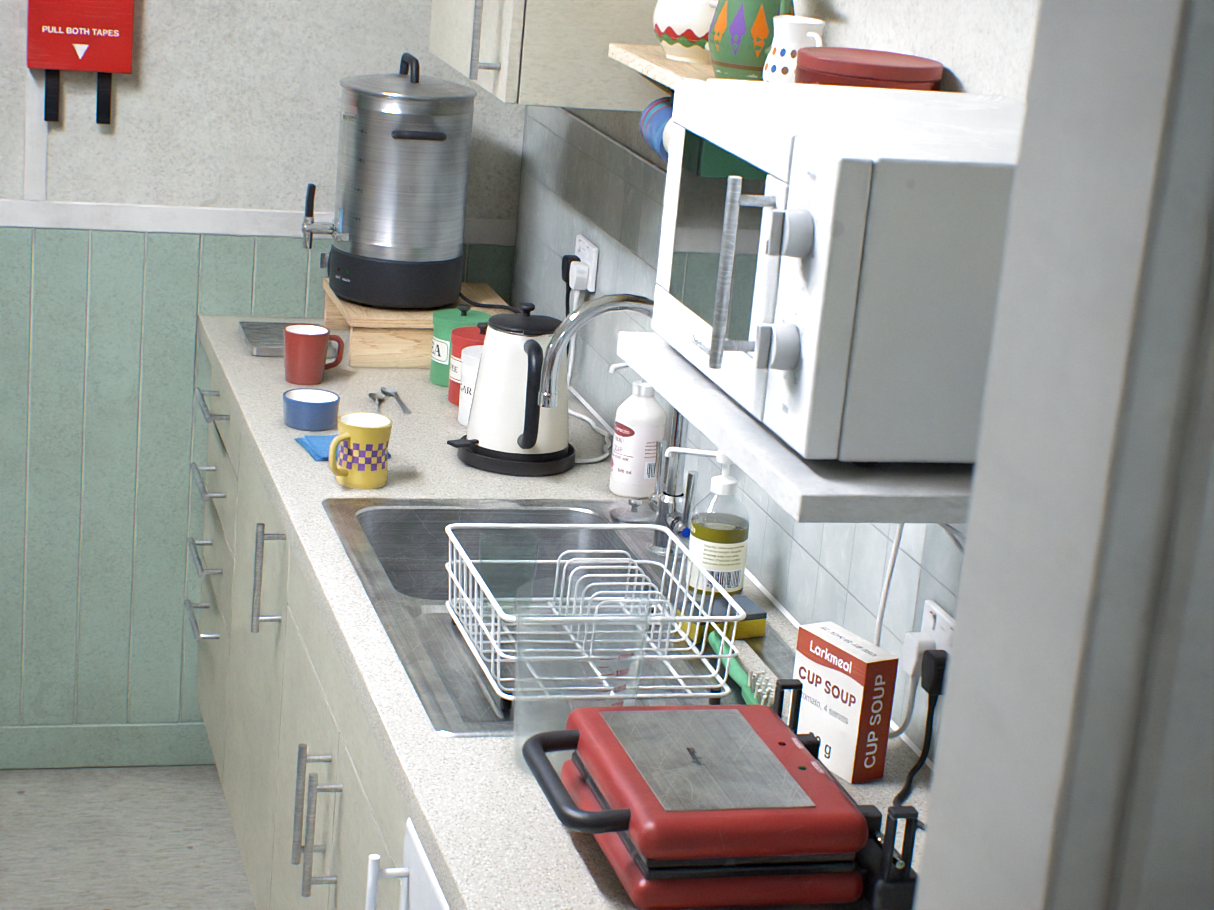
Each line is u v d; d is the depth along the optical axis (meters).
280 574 3.583
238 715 4.029
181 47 4.282
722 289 2.084
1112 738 0.836
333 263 4.224
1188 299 0.794
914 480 2.024
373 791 2.839
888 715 2.586
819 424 1.996
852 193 1.944
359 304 4.216
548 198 4.299
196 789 4.577
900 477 2.029
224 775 4.200
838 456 2.012
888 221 1.958
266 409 3.835
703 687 2.769
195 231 4.377
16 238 4.301
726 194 2.067
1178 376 0.801
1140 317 0.792
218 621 4.309
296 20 4.320
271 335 4.247
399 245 4.144
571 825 2.241
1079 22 0.832
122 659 4.582
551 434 3.613
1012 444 0.880
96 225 4.328
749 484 3.244
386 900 2.754
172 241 4.374
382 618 2.944
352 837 2.971
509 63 3.372
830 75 2.582
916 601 2.698
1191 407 0.803
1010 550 0.880
